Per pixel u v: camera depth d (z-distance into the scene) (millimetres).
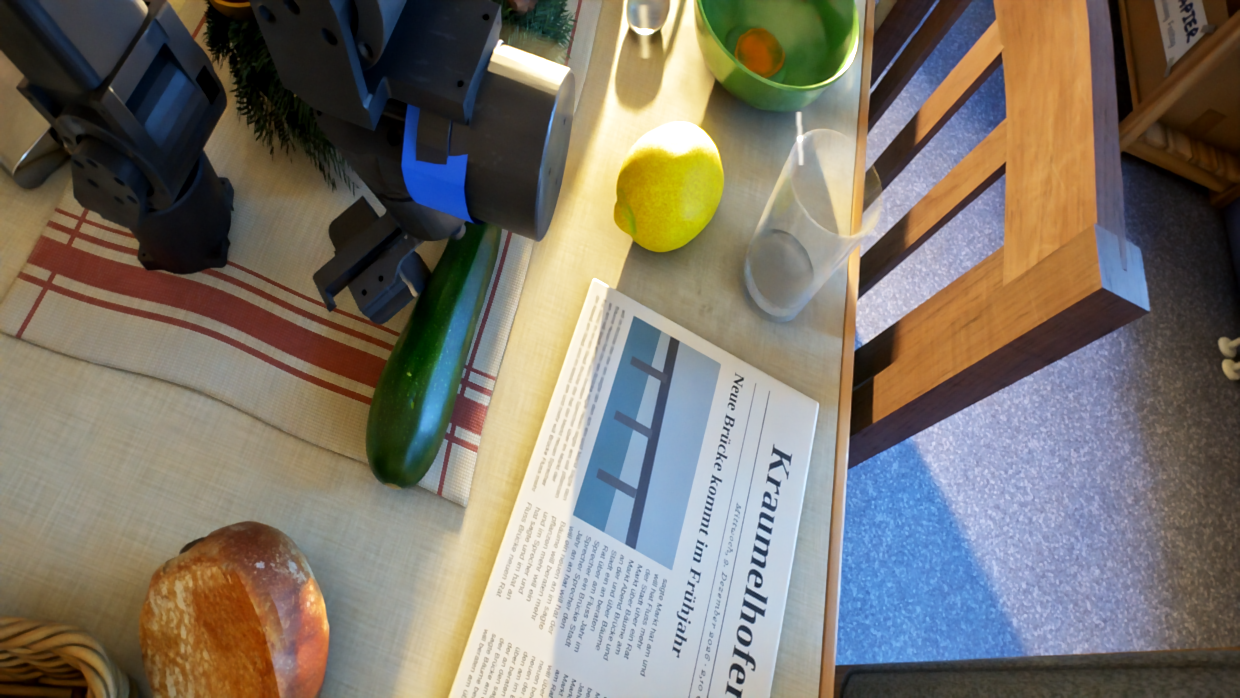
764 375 490
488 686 386
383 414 388
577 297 494
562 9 530
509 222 277
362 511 415
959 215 1598
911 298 1485
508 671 391
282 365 435
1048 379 1475
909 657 1201
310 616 332
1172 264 1669
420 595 404
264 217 470
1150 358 1549
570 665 398
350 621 392
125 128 325
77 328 420
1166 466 1450
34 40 293
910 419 502
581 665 399
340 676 381
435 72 248
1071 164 401
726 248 534
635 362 475
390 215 373
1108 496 1396
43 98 331
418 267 438
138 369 418
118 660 365
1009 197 459
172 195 361
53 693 350
